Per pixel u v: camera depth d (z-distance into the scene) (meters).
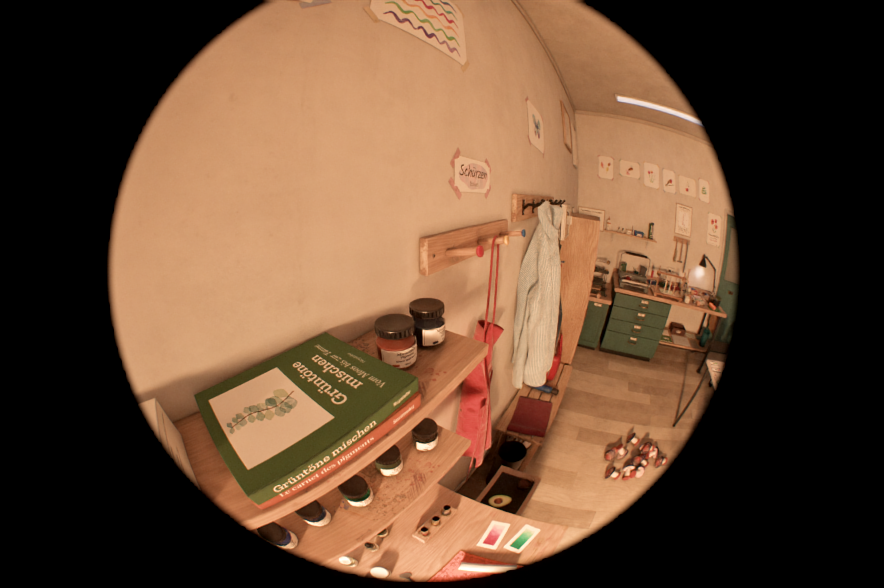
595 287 2.568
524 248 1.035
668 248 2.208
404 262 0.453
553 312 1.058
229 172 0.199
